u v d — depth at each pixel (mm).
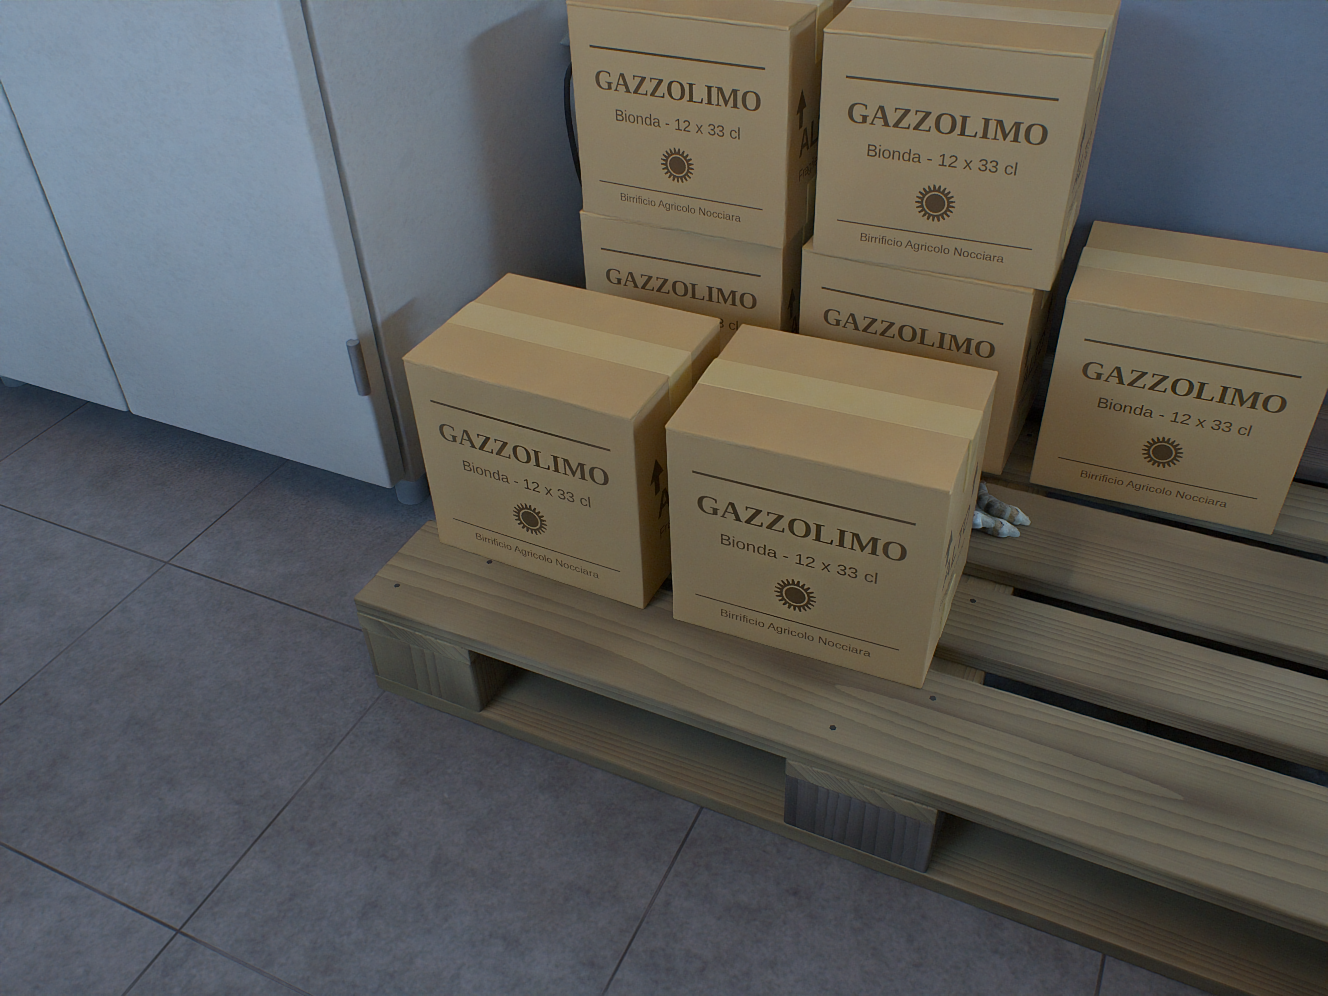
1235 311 1175
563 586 1250
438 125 1365
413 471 1495
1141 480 1299
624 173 1352
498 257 1555
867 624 1097
